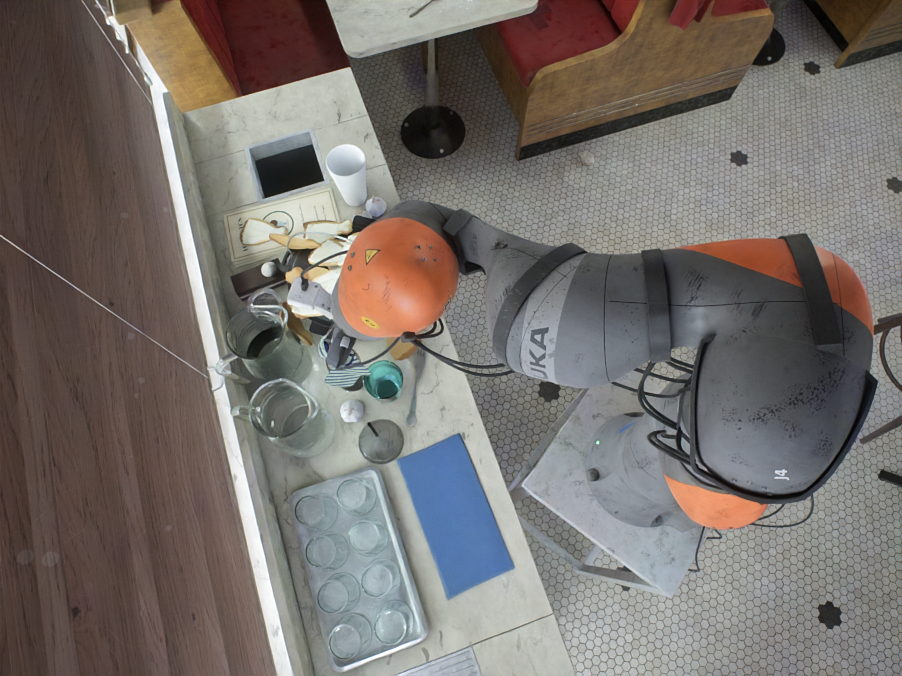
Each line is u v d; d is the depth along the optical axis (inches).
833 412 17.00
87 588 23.28
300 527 46.56
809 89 107.13
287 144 61.05
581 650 75.55
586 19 88.54
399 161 101.40
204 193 57.93
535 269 21.19
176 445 37.18
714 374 18.79
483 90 106.74
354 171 55.94
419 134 102.05
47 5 38.71
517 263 21.73
